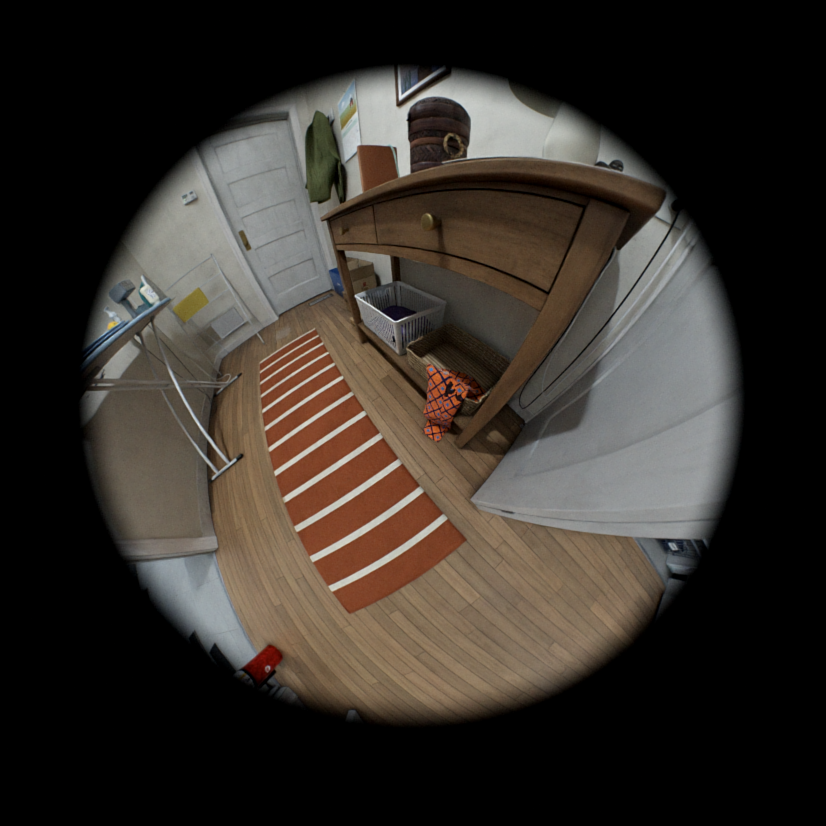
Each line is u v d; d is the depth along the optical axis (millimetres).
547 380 531
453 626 263
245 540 399
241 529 425
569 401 384
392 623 281
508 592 322
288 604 270
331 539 473
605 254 62
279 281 1262
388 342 799
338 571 399
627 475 83
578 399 344
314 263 1375
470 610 300
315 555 426
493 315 589
